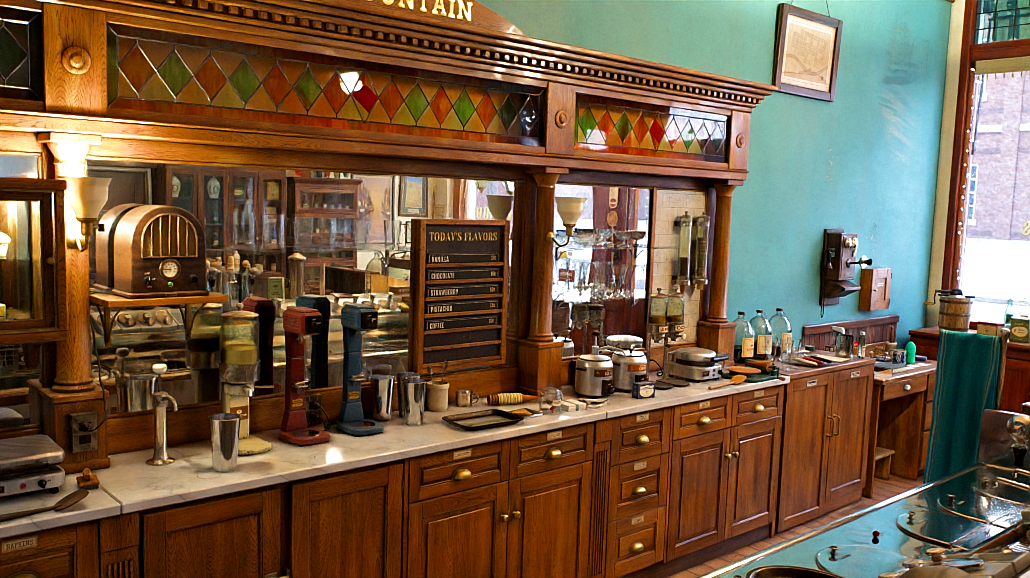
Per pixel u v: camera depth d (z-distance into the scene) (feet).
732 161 16.247
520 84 12.821
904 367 19.713
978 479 11.295
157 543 8.771
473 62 12.121
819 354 18.745
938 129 23.102
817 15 18.506
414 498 10.834
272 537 9.597
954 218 23.067
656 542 14.090
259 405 11.100
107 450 9.506
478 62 12.194
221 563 9.266
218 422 9.382
